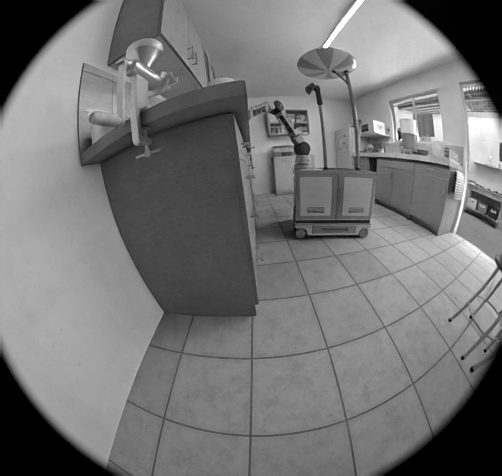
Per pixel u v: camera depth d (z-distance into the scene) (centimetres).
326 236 132.5
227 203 45.9
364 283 72.9
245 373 43.0
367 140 221.3
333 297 70.7
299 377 38.2
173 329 63.4
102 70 19.6
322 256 106.2
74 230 28.7
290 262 106.2
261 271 101.8
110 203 45.8
